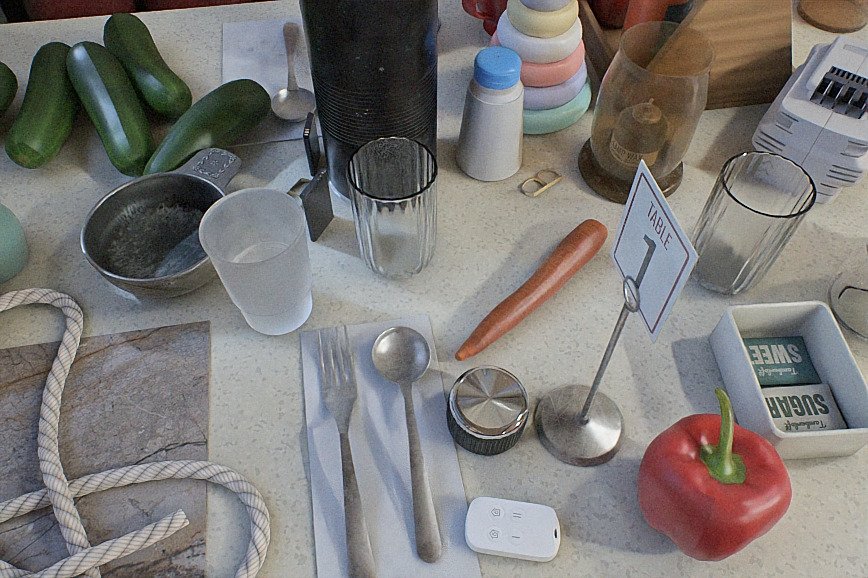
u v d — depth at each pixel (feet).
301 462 1.547
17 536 1.442
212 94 2.027
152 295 1.726
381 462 1.541
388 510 1.478
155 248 1.889
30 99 2.044
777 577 1.414
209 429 1.591
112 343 1.716
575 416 1.575
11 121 2.196
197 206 1.936
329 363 1.677
